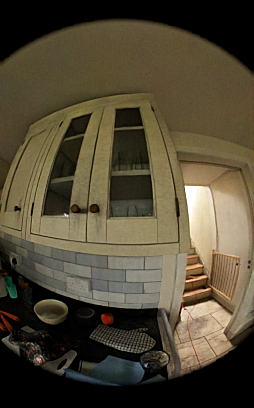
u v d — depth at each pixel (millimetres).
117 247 258
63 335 193
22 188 365
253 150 569
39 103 408
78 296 504
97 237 271
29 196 344
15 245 654
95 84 380
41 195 333
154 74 304
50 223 300
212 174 1391
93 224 281
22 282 477
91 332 268
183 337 457
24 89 249
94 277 531
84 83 362
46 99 400
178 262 485
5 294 268
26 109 407
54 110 509
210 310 753
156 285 476
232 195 1120
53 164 367
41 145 421
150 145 322
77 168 336
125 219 274
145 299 458
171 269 496
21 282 472
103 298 487
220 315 536
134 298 468
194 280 1460
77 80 331
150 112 375
